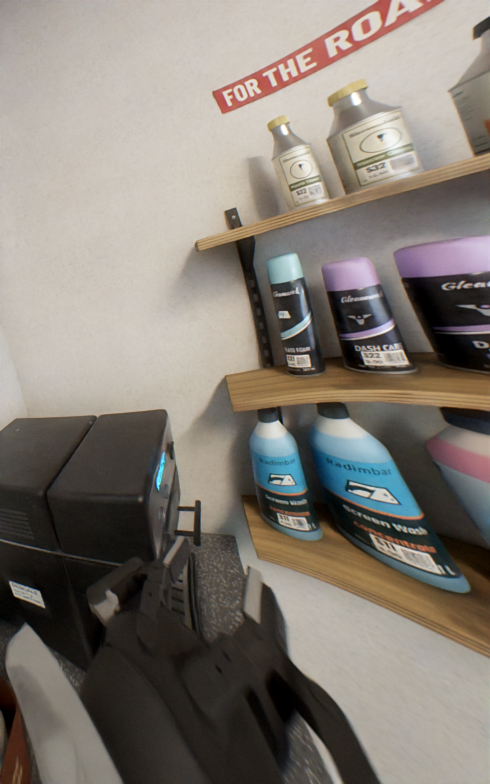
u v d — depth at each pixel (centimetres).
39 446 60.0
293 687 14.2
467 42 40.0
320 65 45.9
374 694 53.7
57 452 55.4
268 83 49.9
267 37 49.2
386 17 42.6
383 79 42.9
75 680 42.9
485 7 39.6
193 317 65.2
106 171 72.6
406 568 40.8
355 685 54.7
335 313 43.1
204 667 14.4
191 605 45.3
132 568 21.1
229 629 44.2
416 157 36.0
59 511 42.1
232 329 60.5
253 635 15.4
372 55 43.3
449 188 41.0
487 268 34.6
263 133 51.9
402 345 38.6
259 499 51.3
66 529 41.7
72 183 77.9
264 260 55.3
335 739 13.0
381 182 37.1
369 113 37.2
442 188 41.2
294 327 45.9
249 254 49.9
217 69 54.5
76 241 79.3
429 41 41.2
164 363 69.9
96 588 20.2
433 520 46.0
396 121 36.2
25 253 88.0
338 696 56.4
